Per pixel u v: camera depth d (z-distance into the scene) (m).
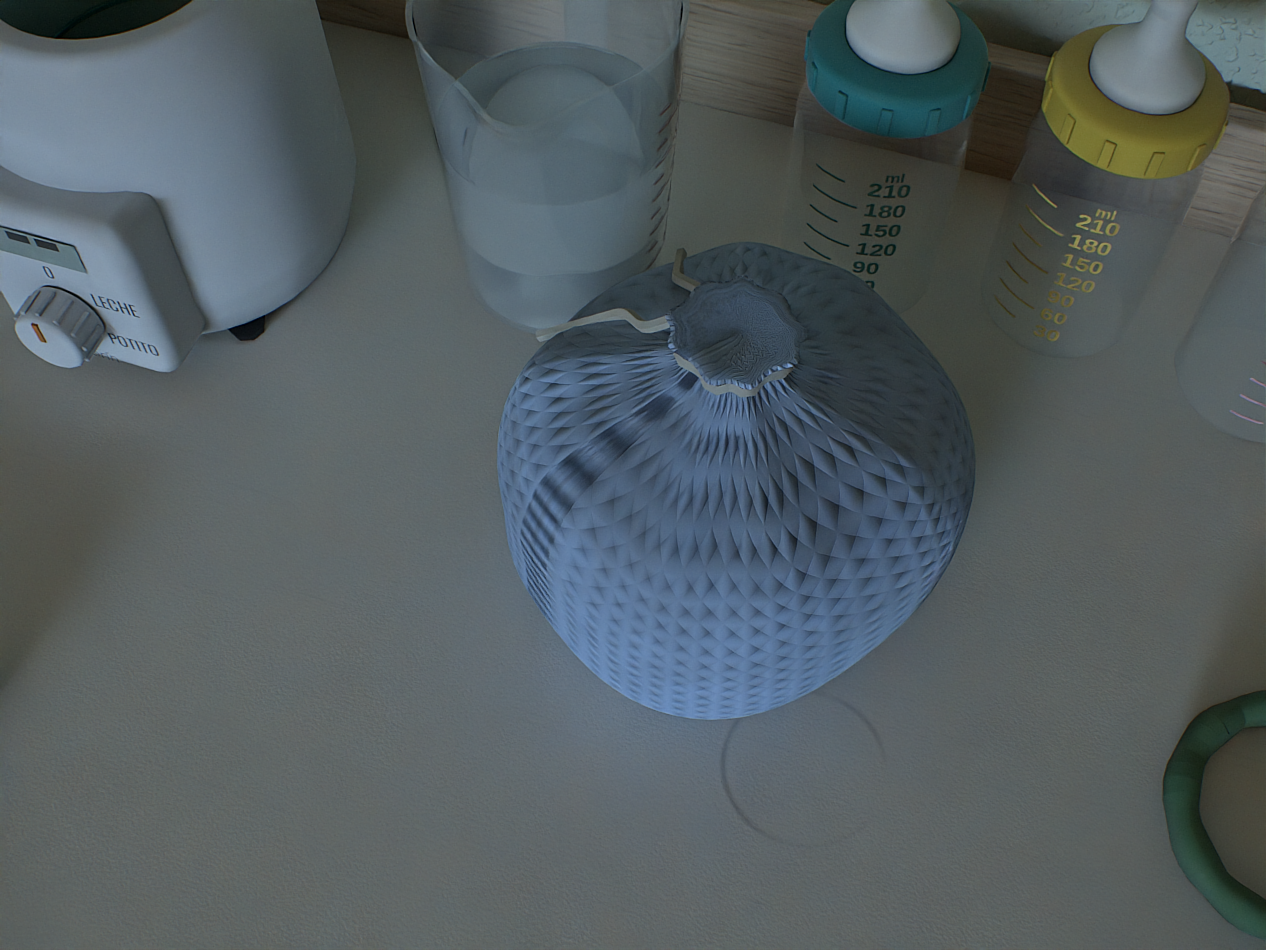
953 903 0.425
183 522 0.496
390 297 0.551
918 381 0.425
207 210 0.475
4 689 0.461
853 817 0.440
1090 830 0.437
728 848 0.434
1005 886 0.428
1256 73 0.532
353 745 0.452
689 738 0.454
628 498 0.401
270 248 0.505
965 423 0.441
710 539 0.394
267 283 0.517
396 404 0.523
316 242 0.524
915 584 0.430
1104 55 0.441
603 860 0.432
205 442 0.514
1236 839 0.435
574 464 0.408
